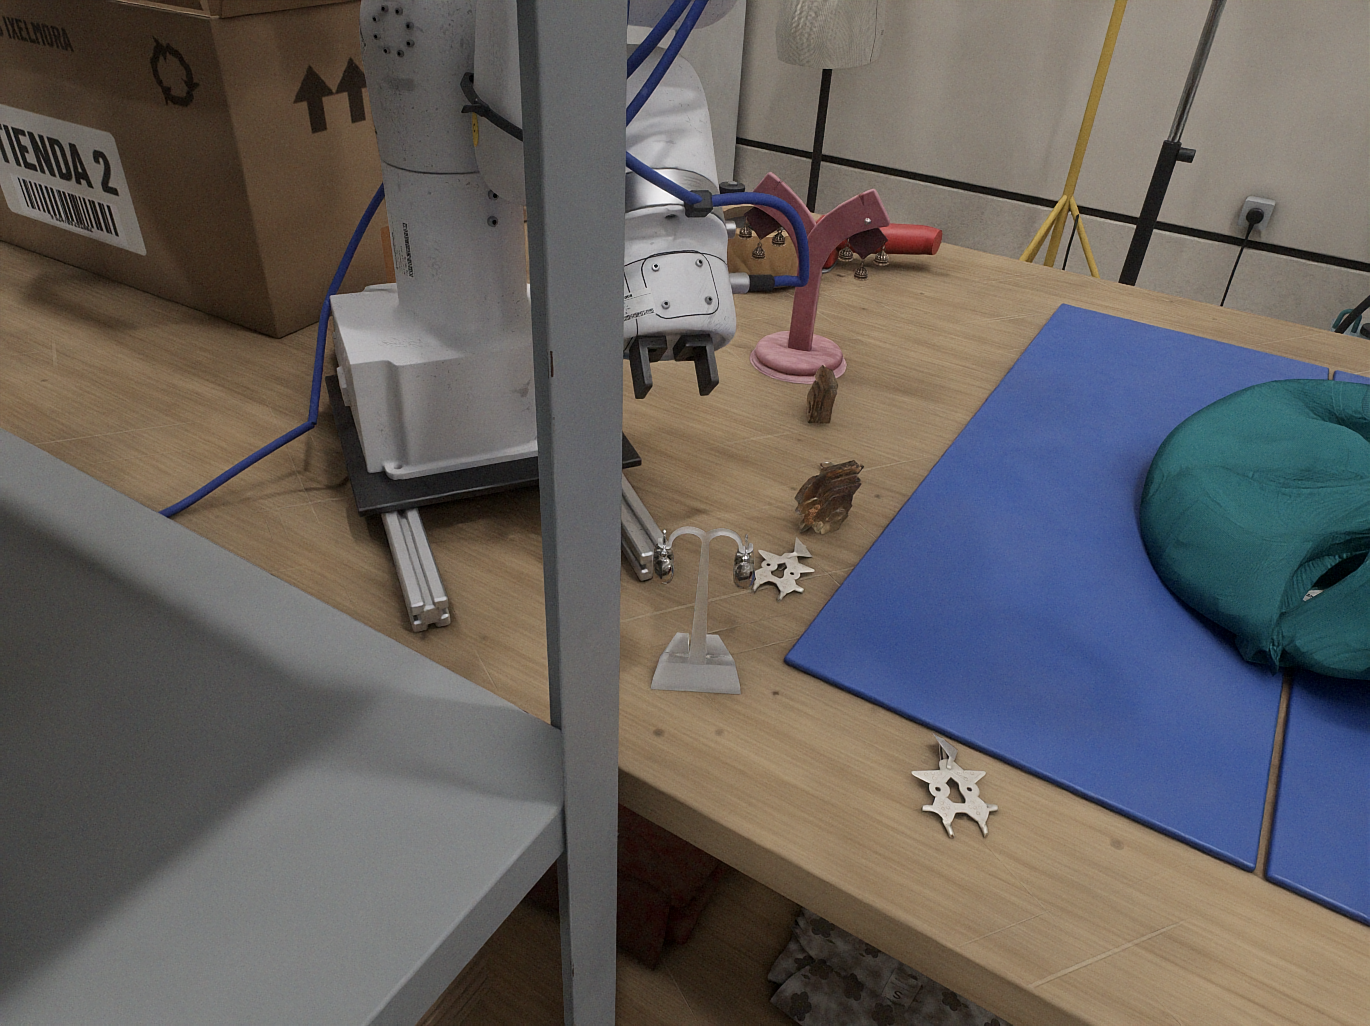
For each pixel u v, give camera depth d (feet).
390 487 1.915
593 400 0.949
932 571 1.881
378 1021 1.022
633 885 3.596
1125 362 2.692
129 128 2.504
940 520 2.024
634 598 1.803
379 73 1.657
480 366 1.879
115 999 1.014
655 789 1.455
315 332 2.669
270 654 1.437
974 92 9.159
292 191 2.505
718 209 1.599
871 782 1.474
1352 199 7.995
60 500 1.731
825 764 1.499
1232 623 1.717
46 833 1.173
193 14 2.193
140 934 1.073
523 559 1.885
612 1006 1.679
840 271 3.213
